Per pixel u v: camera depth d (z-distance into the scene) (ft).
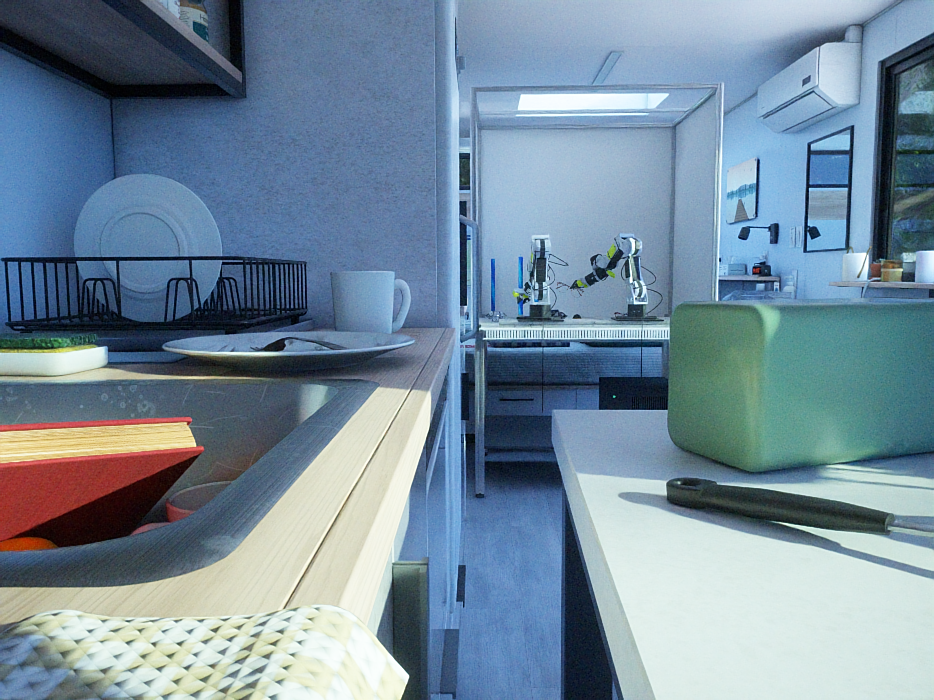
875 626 0.946
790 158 14.185
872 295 11.262
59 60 3.660
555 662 6.607
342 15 4.253
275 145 4.328
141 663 0.572
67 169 3.860
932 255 9.448
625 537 1.271
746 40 12.268
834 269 12.456
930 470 1.691
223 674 0.549
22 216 3.476
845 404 1.684
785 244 14.431
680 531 1.299
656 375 14.891
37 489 1.602
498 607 7.705
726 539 1.259
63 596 0.725
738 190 16.819
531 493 11.714
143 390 2.124
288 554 0.831
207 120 4.319
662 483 1.597
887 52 10.826
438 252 4.470
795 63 12.324
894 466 1.727
